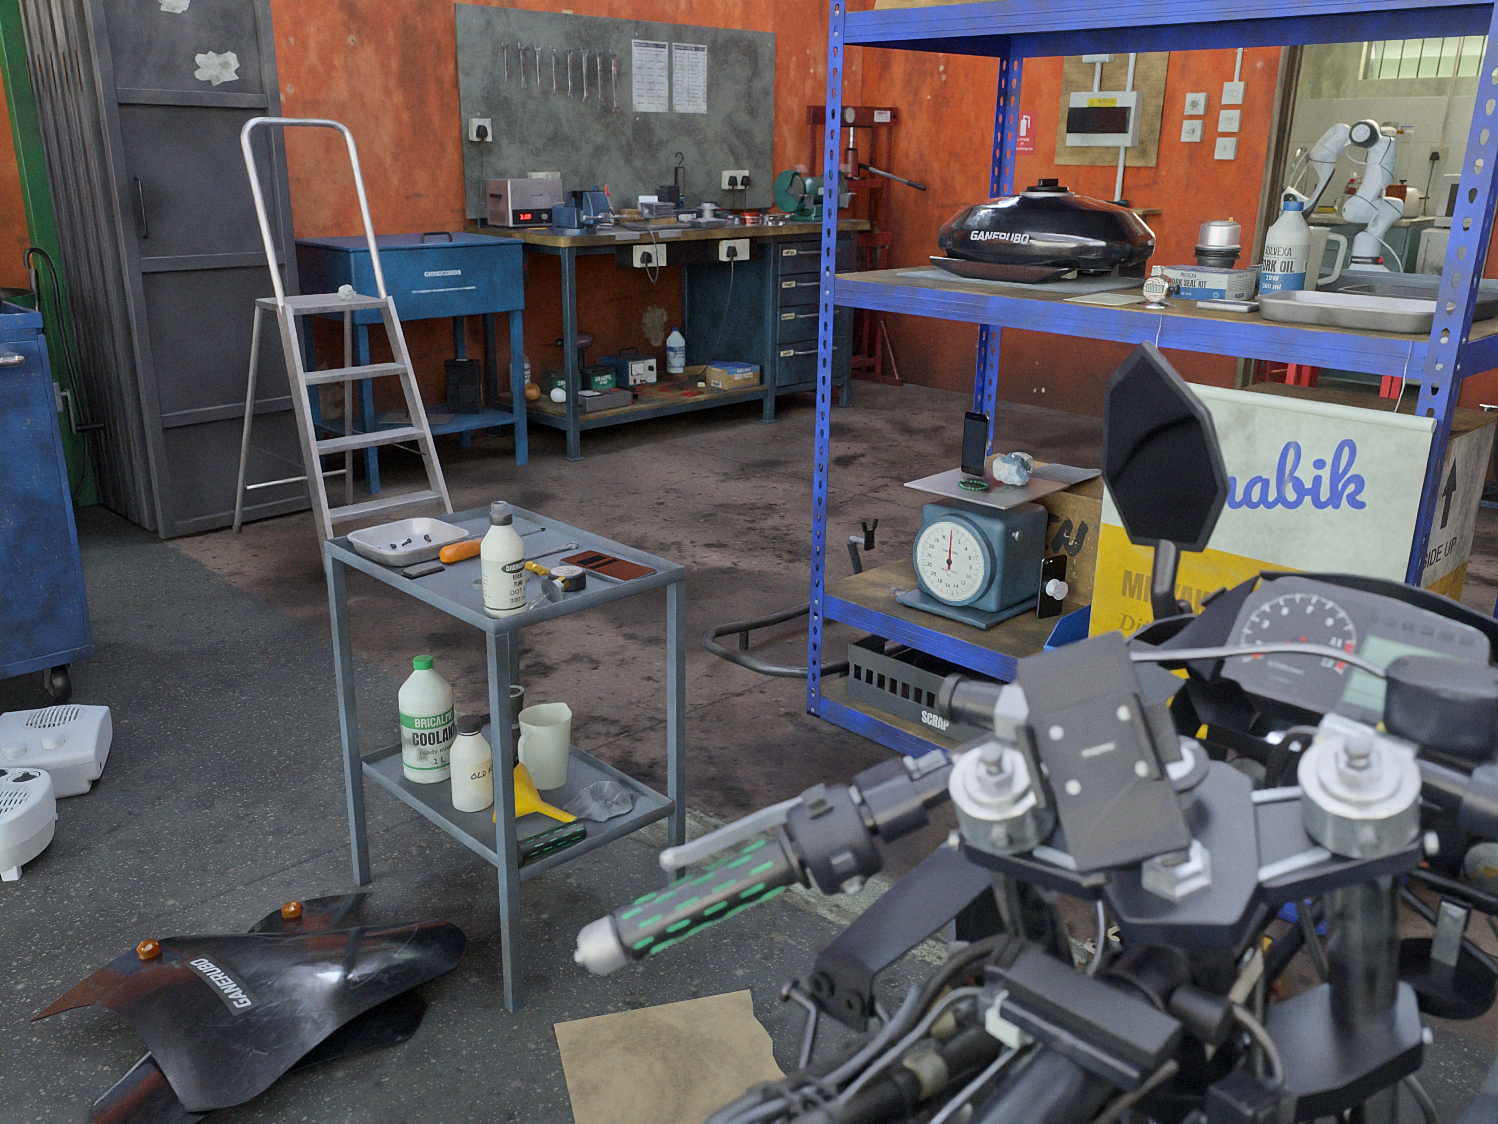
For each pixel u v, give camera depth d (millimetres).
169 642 3335
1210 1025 710
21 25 4058
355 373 3833
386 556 2001
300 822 2476
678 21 5890
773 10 6271
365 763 2202
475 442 5533
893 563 3045
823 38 6547
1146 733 704
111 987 1890
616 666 3218
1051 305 2281
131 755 2734
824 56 6581
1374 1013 819
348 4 4819
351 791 2208
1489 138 1746
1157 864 735
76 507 4503
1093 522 2730
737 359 6113
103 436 4351
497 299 4881
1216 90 5476
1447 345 1834
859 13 2452
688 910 814
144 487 4155
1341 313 1963
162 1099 1730
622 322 6070
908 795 811
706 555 4081
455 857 2362
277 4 4642
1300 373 6727
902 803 811
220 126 3999
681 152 6024
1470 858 960
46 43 3929
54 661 2851
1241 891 725
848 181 6513
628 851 2388
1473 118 1755
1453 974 906
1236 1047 798
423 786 2163
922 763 857
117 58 3742
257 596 3670
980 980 863
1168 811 703
